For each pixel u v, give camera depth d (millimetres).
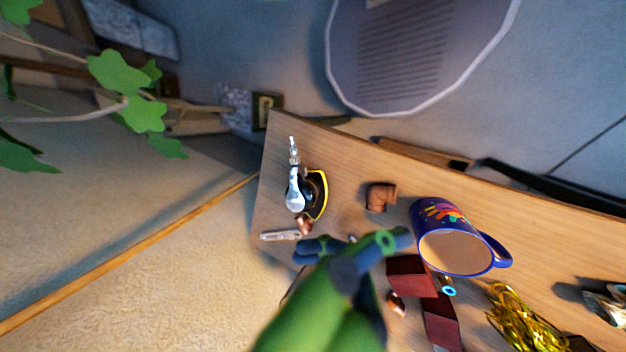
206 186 824
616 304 290
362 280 114
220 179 900
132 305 427
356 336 83
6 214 555
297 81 1169
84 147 859
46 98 1163
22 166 530
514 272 334
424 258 280
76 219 569
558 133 857
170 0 1321
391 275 368
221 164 1031
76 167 745
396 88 767
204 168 949
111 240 533
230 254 567
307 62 1110
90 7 1092
